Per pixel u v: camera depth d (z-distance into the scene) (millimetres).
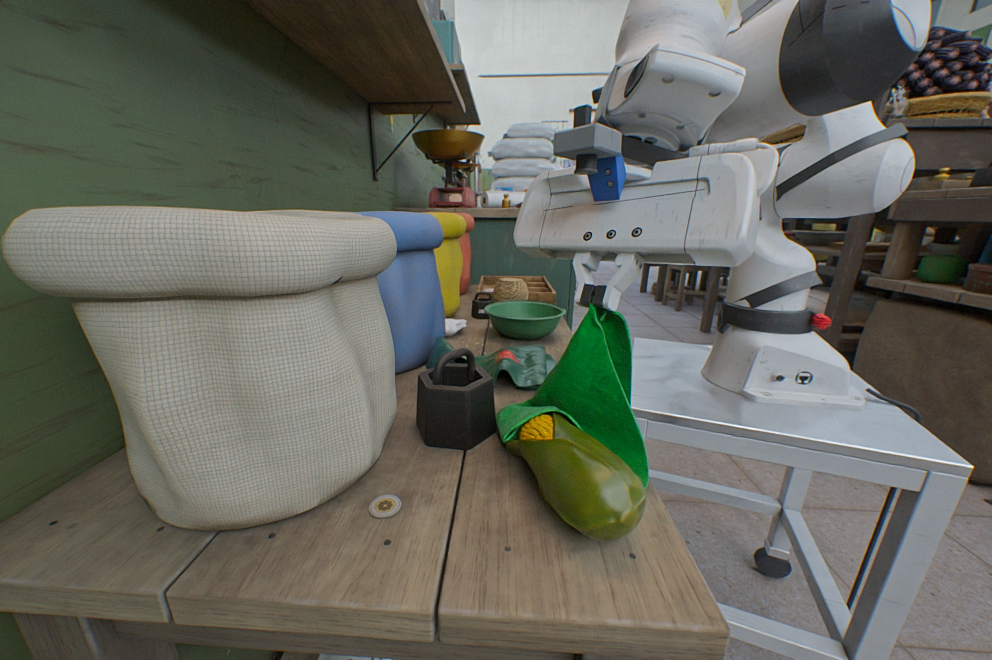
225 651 536
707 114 280
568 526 287
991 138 1524
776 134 2148
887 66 271
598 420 363
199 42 467
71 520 291
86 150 345
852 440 510
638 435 337
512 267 1302
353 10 558
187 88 452
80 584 241
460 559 259
